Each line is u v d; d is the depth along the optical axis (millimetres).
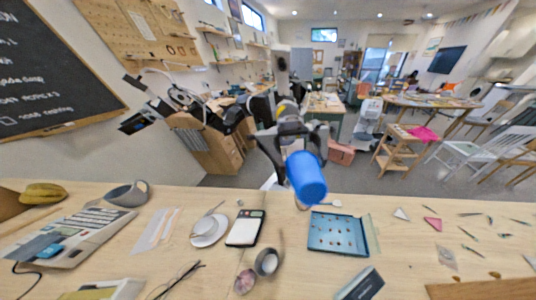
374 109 1945
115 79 1036
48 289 340
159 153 1357
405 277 362
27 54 710
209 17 1911
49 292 335
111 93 1010
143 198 536
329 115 2047
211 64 1984
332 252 408
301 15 4579
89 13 888
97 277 359
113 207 528
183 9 1537
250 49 3140
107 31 968
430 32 4961
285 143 1797
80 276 360
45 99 763
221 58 2054
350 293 283
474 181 1884
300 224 477
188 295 332
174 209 514
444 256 398
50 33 769
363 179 1903
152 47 1238
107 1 962
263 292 337
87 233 401
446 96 2616
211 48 1971
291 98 270
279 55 214
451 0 3360
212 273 367
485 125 2516
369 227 470
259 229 447
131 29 1093
